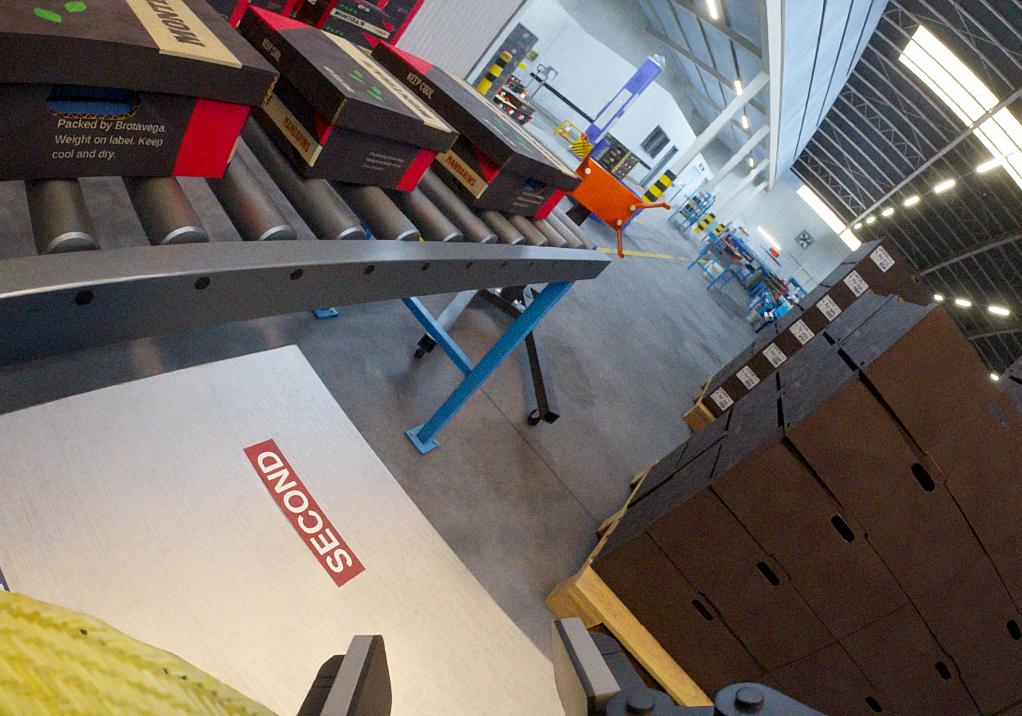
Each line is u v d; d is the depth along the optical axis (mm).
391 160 589
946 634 885
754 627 1154
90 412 205
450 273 668
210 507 224
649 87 12429
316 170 514
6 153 215
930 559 891
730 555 1154
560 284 1148
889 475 917
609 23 14026
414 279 610
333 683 84
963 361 790
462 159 774
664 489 1540
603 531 1729
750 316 9924
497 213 860
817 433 987
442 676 242
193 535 208
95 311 279
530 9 11467
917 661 935
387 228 589
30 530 151
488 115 838
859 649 1017
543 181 872
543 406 1863
